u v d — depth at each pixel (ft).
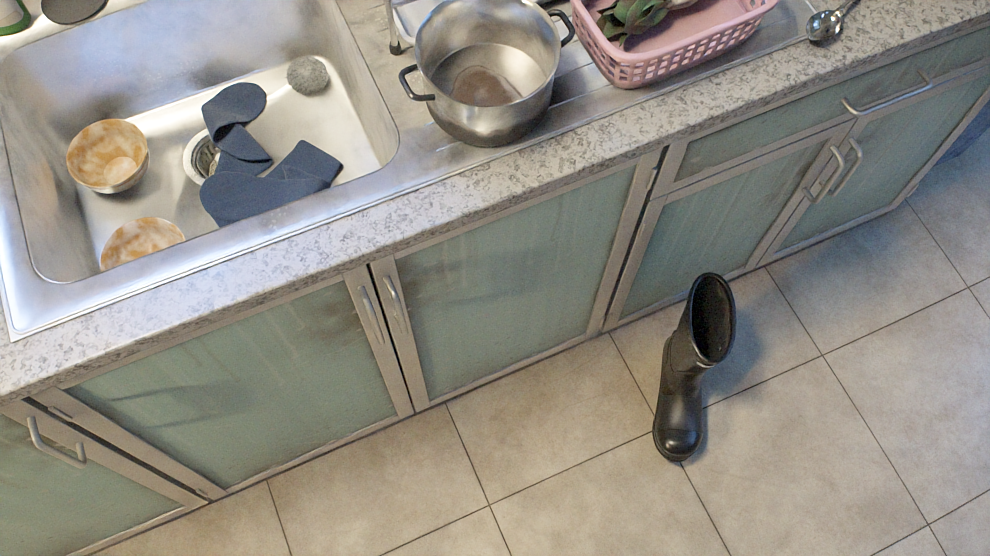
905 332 5.922
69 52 3.622
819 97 3.748
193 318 3.005
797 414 5.684
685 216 4.394
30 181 3.396
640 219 4.168
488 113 3.054
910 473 5.520
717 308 5.182
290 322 3.504
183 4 3.673
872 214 5.884
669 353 5.509
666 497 5.461
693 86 3.407
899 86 4.032
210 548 5.339
